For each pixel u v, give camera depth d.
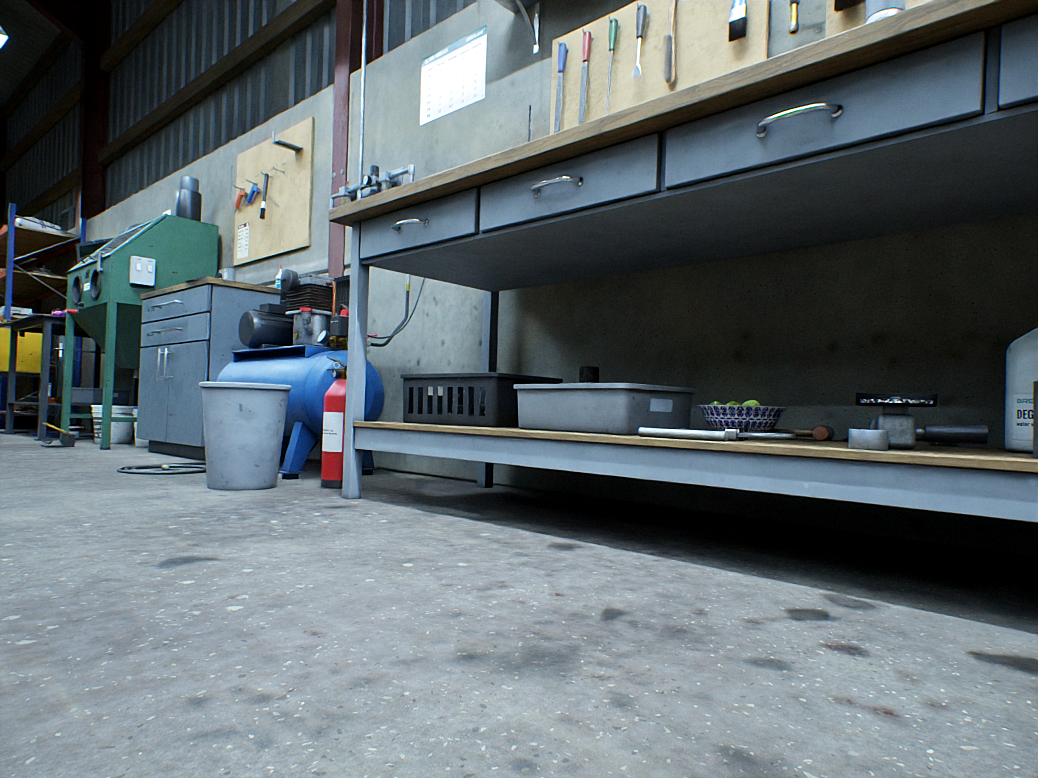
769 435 1.382
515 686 0.724
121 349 4.299
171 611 0.952
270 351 3.059
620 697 0.706
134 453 3.754
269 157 4.034
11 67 8.967
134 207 5.674
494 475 2.663
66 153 7.954
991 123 1.037
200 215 4.434
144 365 3.869
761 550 1.522
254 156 4.168
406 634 0.879
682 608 1.039
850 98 1.150
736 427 1.467
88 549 1.333
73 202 7.660
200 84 5.136
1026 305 1.537
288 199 3.858
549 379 2.081
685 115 1.337
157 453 3.799
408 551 1.386
